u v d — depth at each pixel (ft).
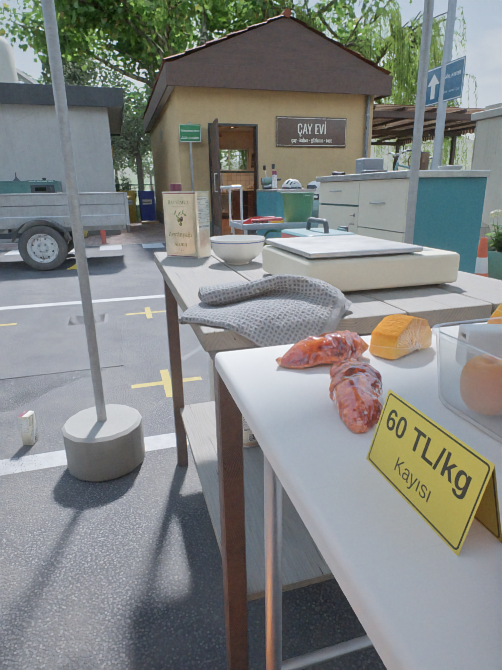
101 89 29.408
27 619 3.259
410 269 2.601
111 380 7.374
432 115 32.288
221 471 2.244
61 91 3.988
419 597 0.664
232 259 3.585
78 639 3.107
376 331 1.621
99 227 19.034
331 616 3.246
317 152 29.916
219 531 3.071
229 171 48.344
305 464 0.989
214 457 3.924
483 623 0.623
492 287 2.691
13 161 29.666
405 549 0.752
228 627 2.552
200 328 2.002
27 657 2.992
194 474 4.896
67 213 18.043
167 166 34.125
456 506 0.755
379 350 1.599
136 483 4.760
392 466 0.920
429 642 0.598
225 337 1.956
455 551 0.742
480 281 2.867
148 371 7.720
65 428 4.841
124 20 47.389
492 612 0.639
